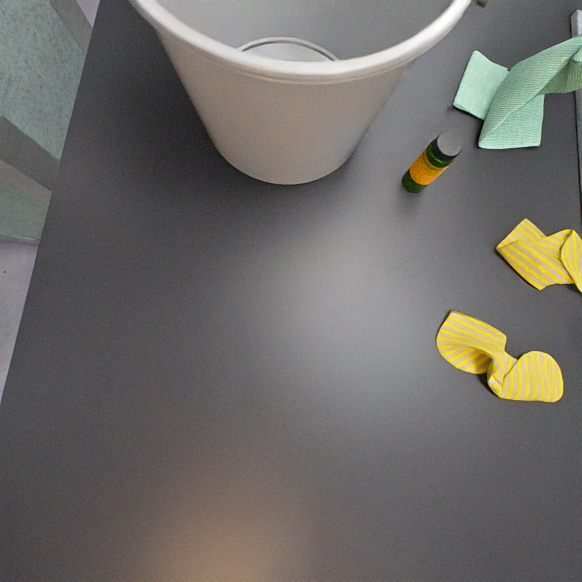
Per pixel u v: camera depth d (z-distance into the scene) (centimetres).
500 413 43.3
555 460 42.8
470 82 50.4
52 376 39.4
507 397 42.9
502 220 48.0
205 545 37.8
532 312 46.0
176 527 37.8
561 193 49.6
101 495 37.7
